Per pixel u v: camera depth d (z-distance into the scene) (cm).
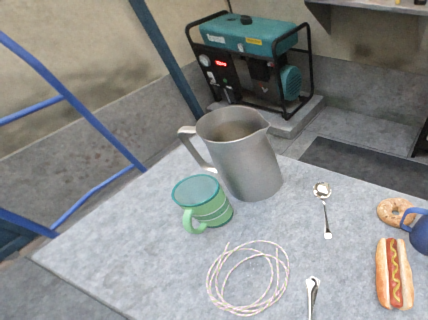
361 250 50.4
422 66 167.2
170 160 67.0
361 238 52.1
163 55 158.9
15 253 130.6
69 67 125.6
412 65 169.3
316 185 59.7
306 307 43.5
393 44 163.5
